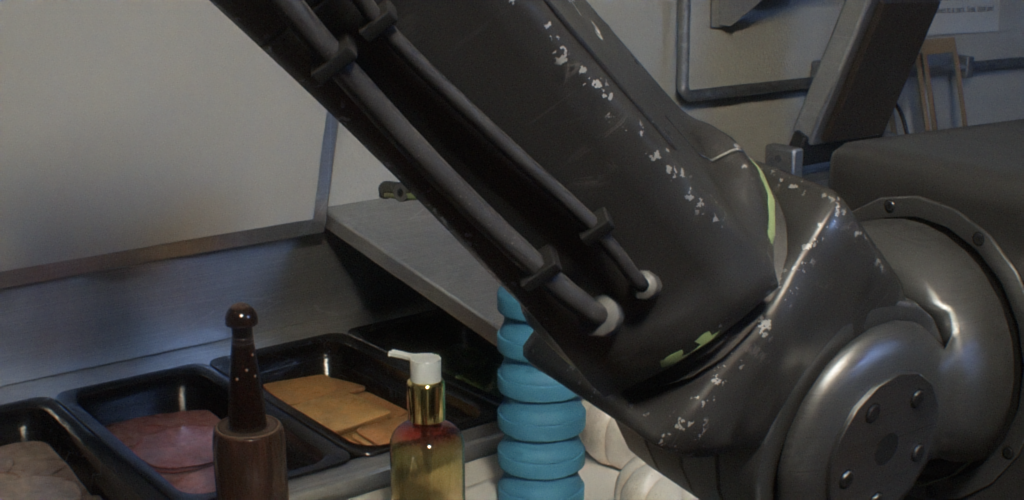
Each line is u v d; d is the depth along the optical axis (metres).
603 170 0.343
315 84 0.315
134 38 1.228
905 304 0.432
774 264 0.391
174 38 1.255
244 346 0.934
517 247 0.345
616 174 0.344
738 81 2.016
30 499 1.127
